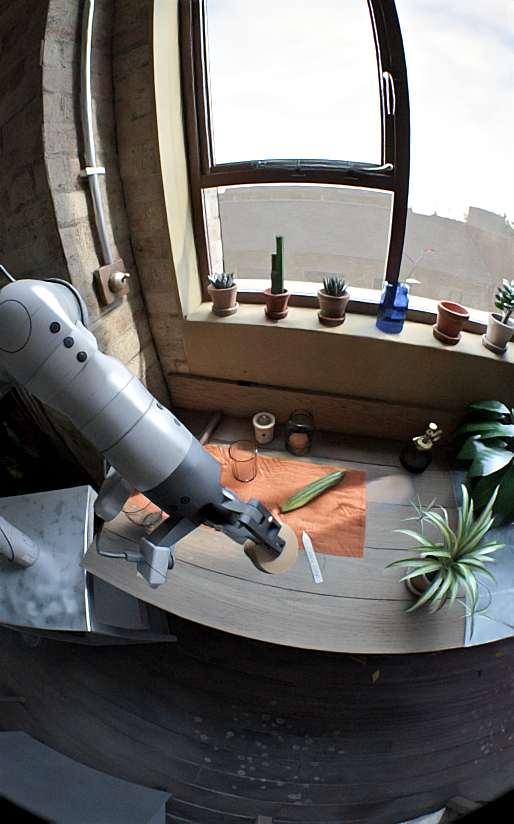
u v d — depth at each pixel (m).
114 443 0.198
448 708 0.414
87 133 0.324
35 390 0.167
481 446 0.483
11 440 1.702
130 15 0.167
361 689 0.652
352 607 0.408
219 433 0.803
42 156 0.283
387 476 0.646
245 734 0.519
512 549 0.402
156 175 0.479
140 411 0.207
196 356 0.767
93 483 1.631
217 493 0.237
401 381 0.637
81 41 0.163
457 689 0.485
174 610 0.421
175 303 0.684
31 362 0.156
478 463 0.459
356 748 0.385
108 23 0.166
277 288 0.642
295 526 0.567
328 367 0.675
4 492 1.490
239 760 0.393
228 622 0.405
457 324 0.524
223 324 0.679
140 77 0.309
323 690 0.683
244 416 0.841
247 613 0.419
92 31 0.158
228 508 0.235
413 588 0.397
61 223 0.381
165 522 0.241
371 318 0.669
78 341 0.172
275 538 0.244
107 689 0.636
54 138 0.277
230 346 0.715
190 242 0.659
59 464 1.745
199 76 0.382
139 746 0.399
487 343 0.537
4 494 1.476
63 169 0.331
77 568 0.529
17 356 0.149
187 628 0.963
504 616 0.284
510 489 0.381
